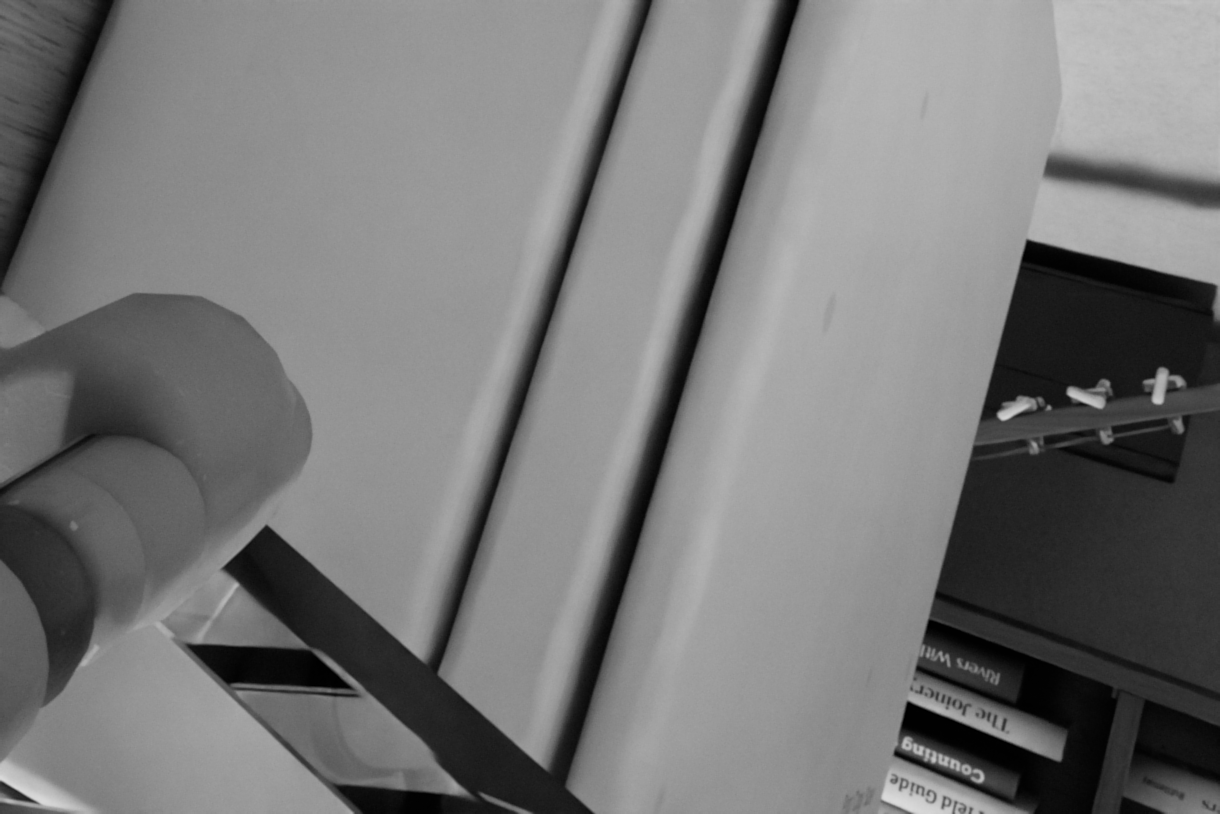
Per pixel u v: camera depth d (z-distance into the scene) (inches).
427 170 14.50
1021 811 51.47
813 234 13.25
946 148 18.19
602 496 12.78
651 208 13.41
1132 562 61.72
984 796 52.06
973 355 24.16
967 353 23.50
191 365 4.75
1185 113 36.55
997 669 53.07
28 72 16.47
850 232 14.52
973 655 53.54
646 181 13.51
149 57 16.42
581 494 12.84
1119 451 52.08
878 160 14.97
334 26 15.51
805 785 18.58
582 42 14.24
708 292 13.66
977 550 64.33
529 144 14.13
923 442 21.37
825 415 15.22
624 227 13.46
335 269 14.58
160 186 15.80
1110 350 53.11
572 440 13.03
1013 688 52.68
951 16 16.78
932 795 52.64
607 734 12.20
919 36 15.49
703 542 12.43
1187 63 33.33
